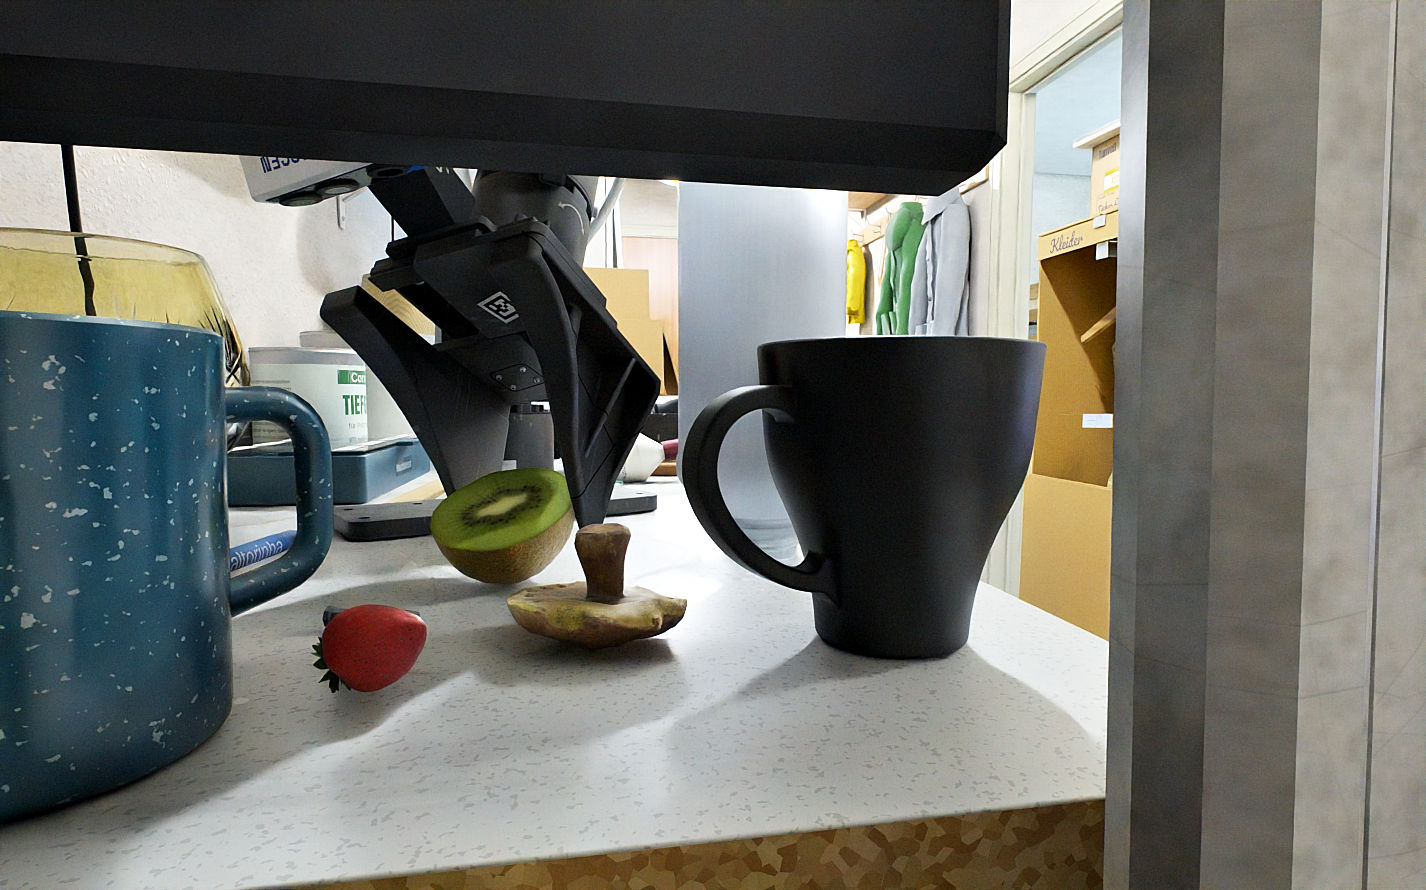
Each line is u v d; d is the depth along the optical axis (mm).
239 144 91
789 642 255
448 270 301
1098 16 2302
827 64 92
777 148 95
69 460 145
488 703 203
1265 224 73
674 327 5595
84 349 146
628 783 162
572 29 86
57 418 143
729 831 144
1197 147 77
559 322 294
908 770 168
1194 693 78
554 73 86
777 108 91
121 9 78
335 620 202
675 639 257
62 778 148
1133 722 84
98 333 147
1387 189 77
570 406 308
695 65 89
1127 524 86
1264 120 73
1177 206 79
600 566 247
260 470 546
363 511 455
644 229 5483
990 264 2934
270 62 81
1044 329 1973
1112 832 90
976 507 221
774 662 236
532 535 306
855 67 93
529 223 281
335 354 791
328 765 169
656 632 244
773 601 305
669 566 366
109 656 152
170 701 164
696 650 246
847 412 215
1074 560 1796
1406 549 102
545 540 311
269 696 207
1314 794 75
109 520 151
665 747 179
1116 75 3652
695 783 162
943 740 183
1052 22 2549
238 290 825
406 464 686
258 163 275
